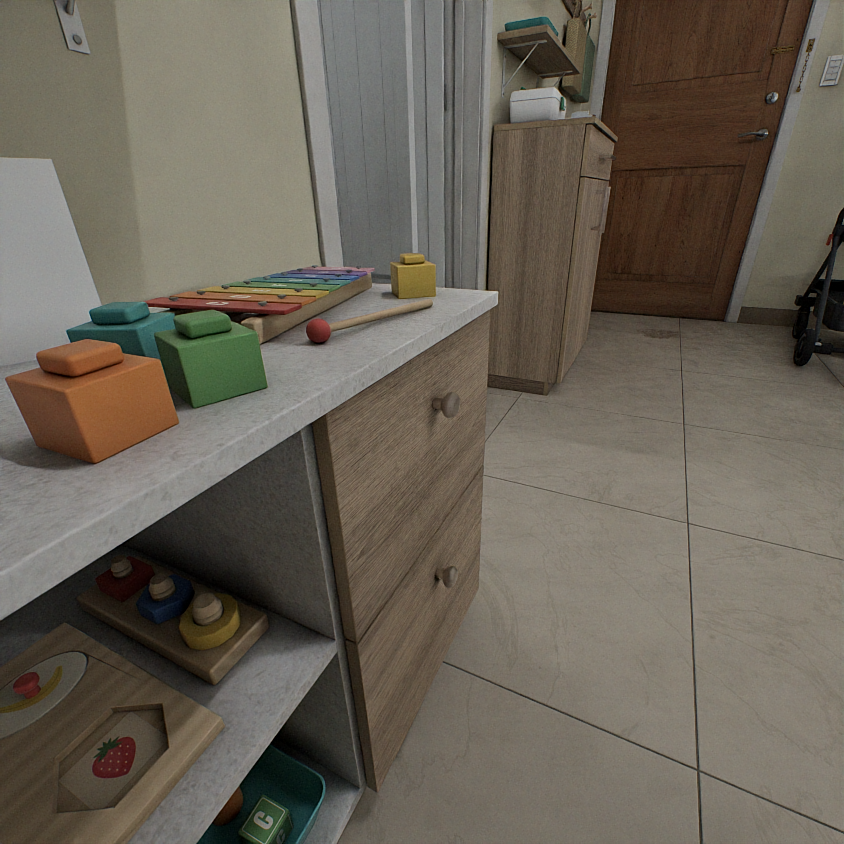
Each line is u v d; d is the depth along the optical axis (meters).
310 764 0.590
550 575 0.976
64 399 0.209
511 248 1.665
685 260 2.798
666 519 1.135
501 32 1.467
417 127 1.475
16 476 0.216
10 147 0.447
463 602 0.782
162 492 0.211
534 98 1.457
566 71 1.822
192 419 0.269
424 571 0.578
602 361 2.217
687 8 2.341
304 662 0.420
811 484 1.255
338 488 0.363
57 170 0.484
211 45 0.610
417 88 1.427
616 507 1.182
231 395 0.295
